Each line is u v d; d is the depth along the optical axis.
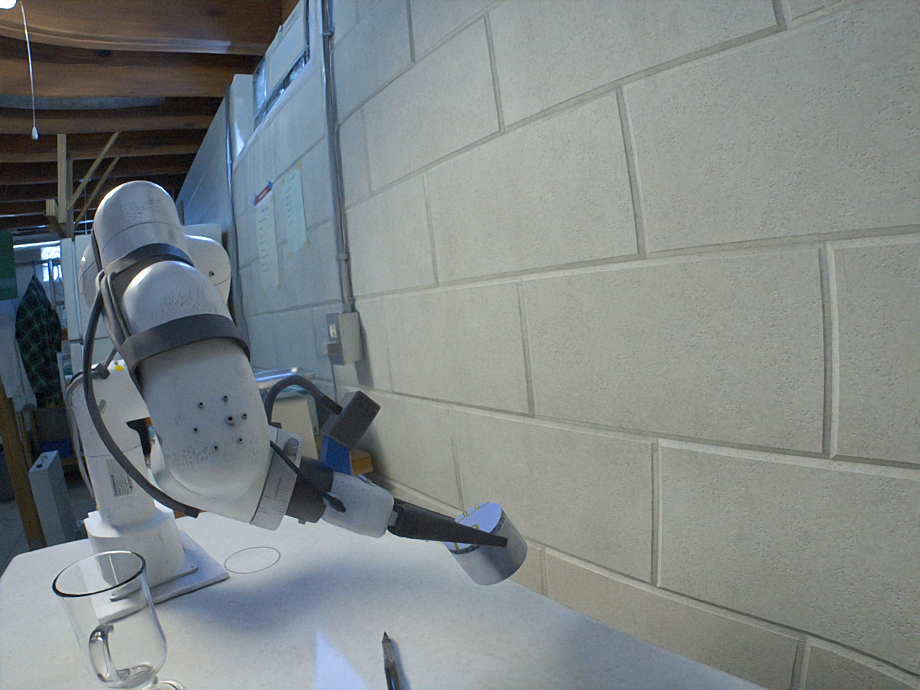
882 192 0.326
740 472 0.471
